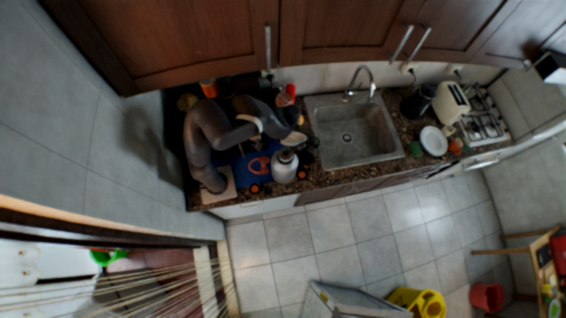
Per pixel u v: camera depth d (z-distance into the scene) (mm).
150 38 465
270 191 1133
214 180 963
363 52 664
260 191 1147
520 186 1750
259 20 495
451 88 1237
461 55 710
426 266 1890
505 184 1943
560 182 1296
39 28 277
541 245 1238
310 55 647
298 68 1131
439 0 471
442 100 1273
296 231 1969
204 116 607
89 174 446
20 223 284
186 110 966
